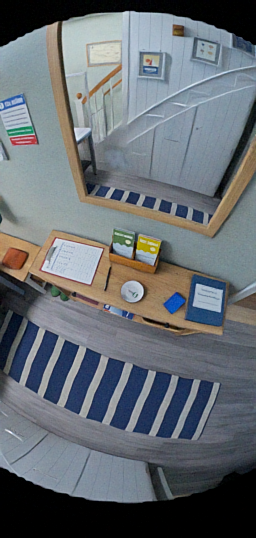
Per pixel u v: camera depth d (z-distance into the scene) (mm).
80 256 932
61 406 1150
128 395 1239
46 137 470
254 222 511
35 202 851
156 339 1483
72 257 929
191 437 997
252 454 668
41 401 1155
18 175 682
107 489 358
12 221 1183
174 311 791
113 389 1263
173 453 912
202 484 503
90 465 668
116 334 1502
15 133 459
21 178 698
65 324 1526
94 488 343
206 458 819
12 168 646
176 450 930
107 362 1378
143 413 1155
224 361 1360
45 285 1695
